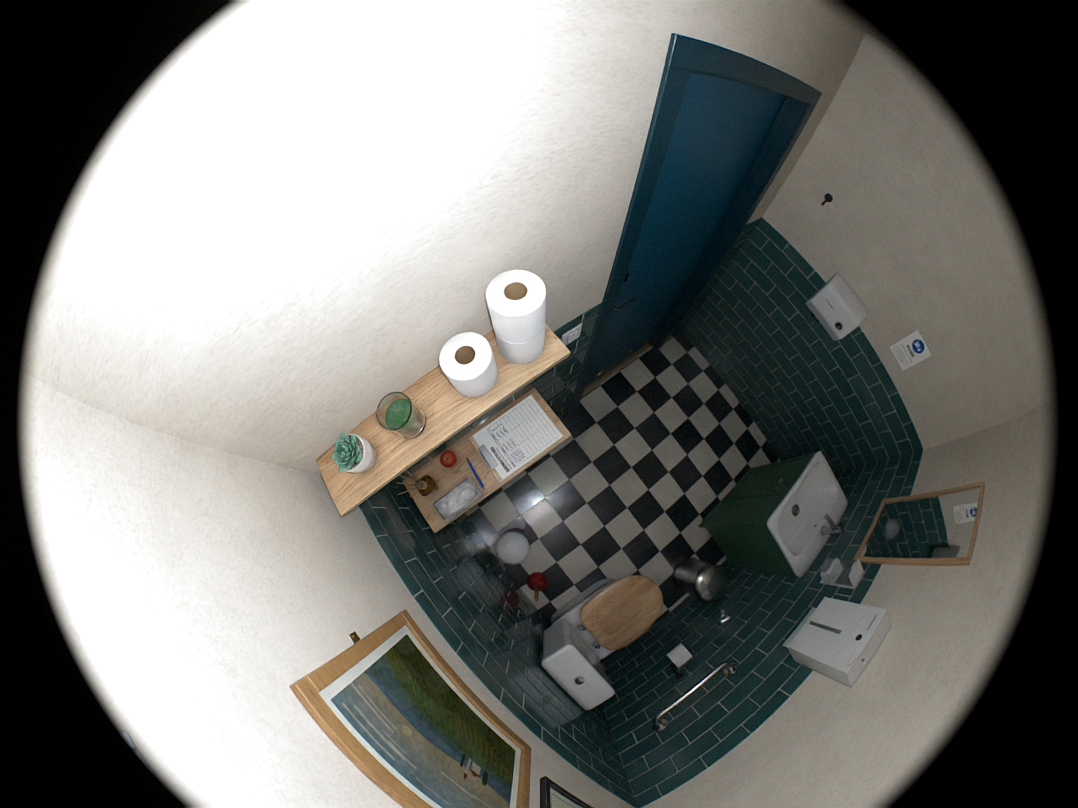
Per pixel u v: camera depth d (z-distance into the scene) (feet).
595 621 4.774
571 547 6.543
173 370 0.717
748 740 1.793
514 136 1.020
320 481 2.262
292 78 0.316
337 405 1.839
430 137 0.830
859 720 0.891
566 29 0.559
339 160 0.693
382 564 2.369
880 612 1.594
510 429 4.014
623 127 1.219
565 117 1.028
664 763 2.211
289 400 1.467
